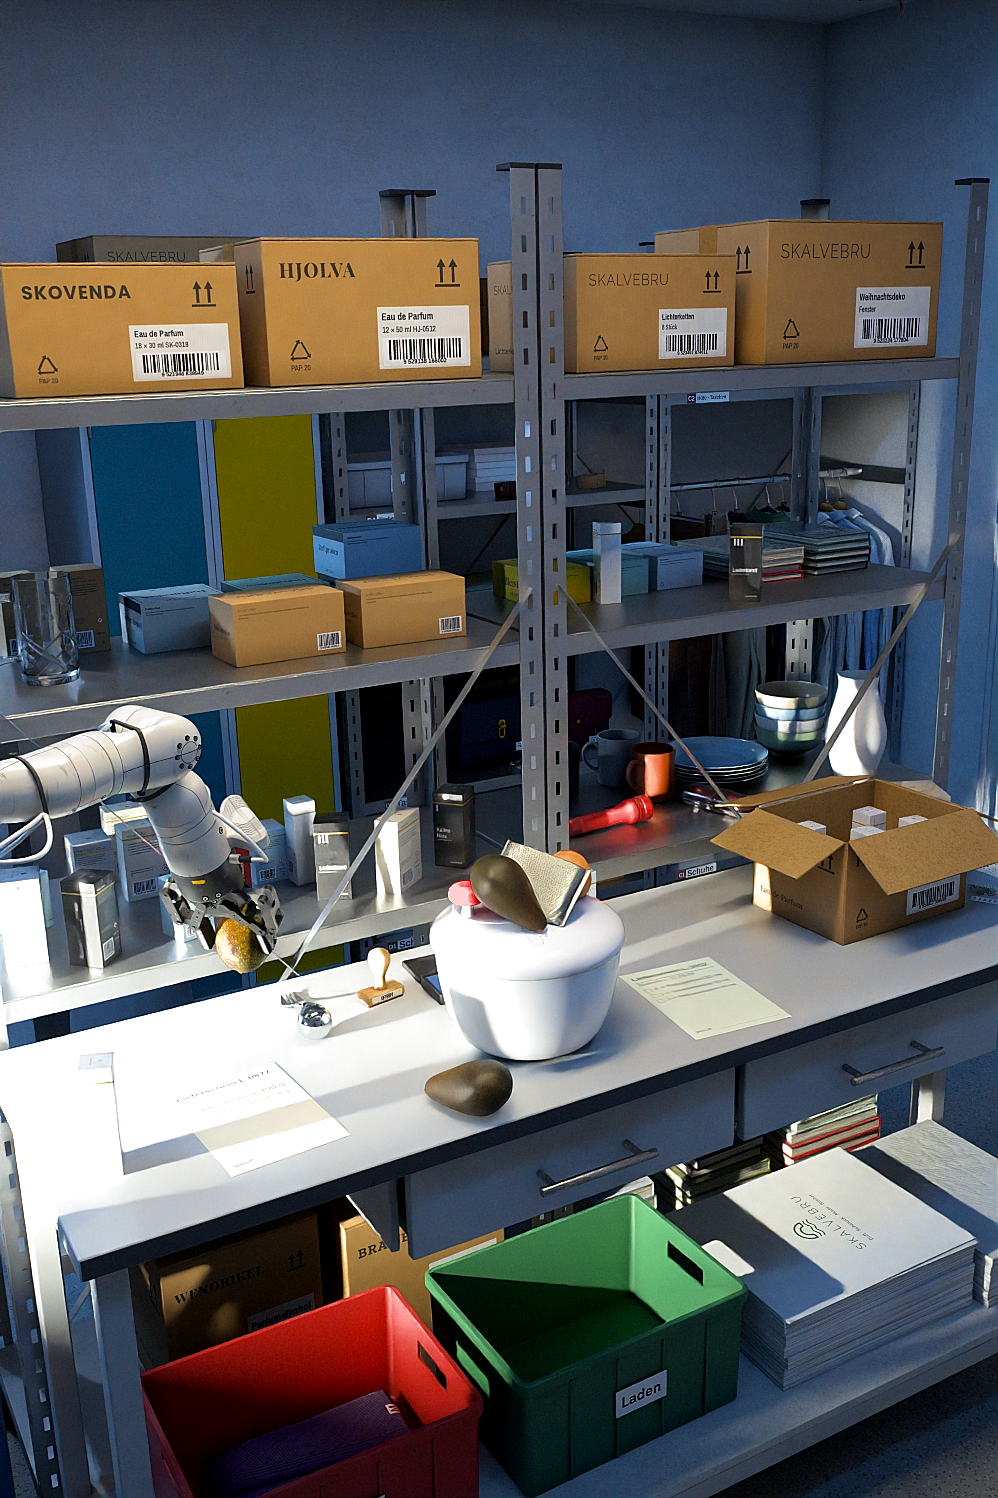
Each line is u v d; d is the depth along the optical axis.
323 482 3.887
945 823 2.141
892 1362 2.246
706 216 4.560
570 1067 1.783
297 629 2.041
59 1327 1.942
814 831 2.112
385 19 3.909
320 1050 1.843
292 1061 1.817
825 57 4.633
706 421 4.750
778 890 2.209
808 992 1.964
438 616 2.146
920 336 2.429
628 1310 2.373
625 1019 1.902
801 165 4.692
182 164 3.739
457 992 1.768
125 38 3.600
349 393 1.902
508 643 2.117
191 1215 1.504
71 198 3.627
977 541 4.409
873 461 4.738
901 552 4.624
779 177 4.661
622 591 2.453
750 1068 1.884
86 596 2.109
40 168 3.575
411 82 3.986
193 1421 2.030
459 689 4.292
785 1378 2.187
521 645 2.125
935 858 2.084
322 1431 2.068
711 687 4.415
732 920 2.208
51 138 3.571
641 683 4.762
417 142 4.036
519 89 4.148
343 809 3.928
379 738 3.985
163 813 1.524
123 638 2.204
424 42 3.977
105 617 2.130
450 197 4.123
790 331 2.290
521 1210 1.748
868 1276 2.250
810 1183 2.497
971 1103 3.376
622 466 4.630
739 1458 2.073
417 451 2.396
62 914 2.148
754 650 4.418
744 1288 2.119
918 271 2.393
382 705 3.962
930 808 2.253
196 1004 1.980
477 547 4.440
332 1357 2.125
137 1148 1.631
